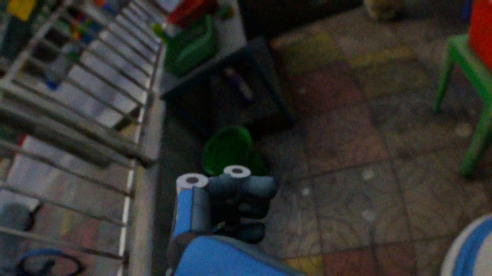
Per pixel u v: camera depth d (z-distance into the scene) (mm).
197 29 881
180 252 142
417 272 773
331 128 1056
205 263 130
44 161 654
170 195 1075
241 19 789
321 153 1080
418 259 775
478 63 337
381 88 893
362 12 935
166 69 868
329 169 1048
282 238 1156
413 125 800
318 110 1107
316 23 1148
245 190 206
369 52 925
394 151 859
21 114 570
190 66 868
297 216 1123
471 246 530
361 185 949
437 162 736
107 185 859
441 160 724
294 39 1247
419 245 777
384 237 871
